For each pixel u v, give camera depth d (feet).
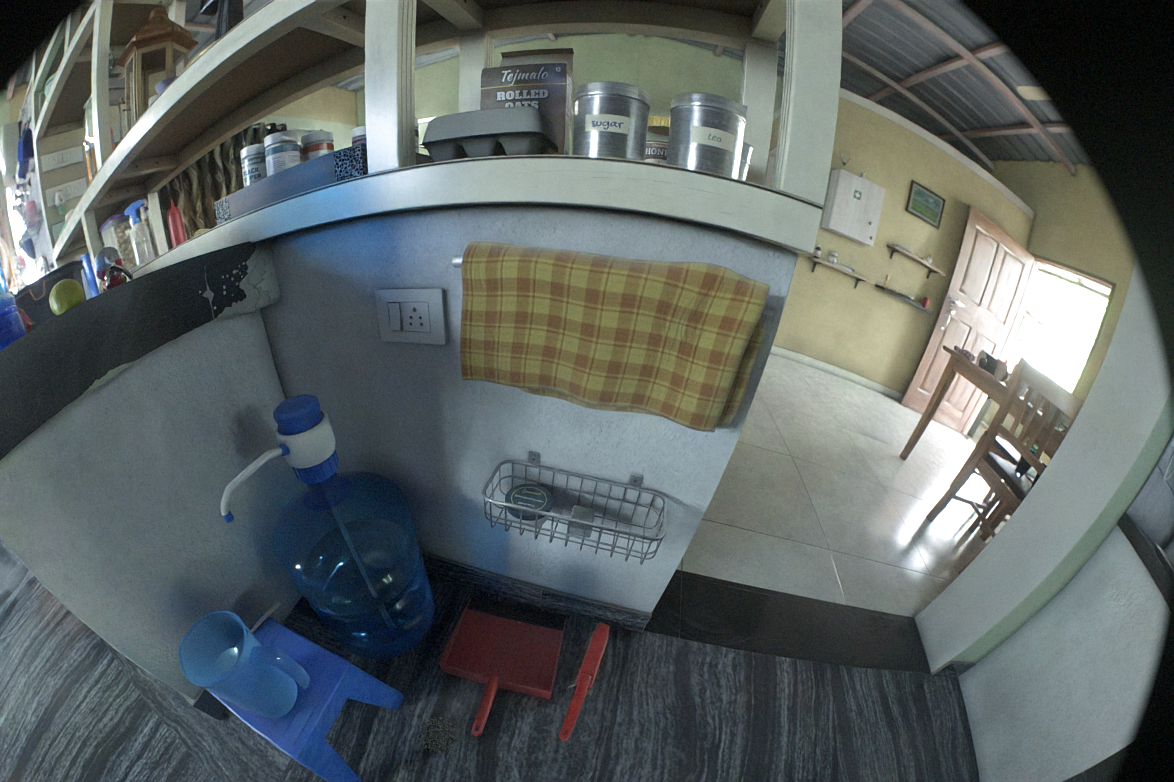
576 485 1.980
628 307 1.146
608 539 2.169
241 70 0.886
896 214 4.779
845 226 5.488
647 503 1.904
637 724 2.140
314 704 1.527
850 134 4.066
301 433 1.483
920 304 5.576
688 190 0.860
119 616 1.192
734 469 4.373
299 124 9.338
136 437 1.231
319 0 0.480
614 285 1.100
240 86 1.063
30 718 1.069
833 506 3.871
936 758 1.378
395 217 1.292
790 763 1.768
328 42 0.939
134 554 1.297
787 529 3.553
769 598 2.880
